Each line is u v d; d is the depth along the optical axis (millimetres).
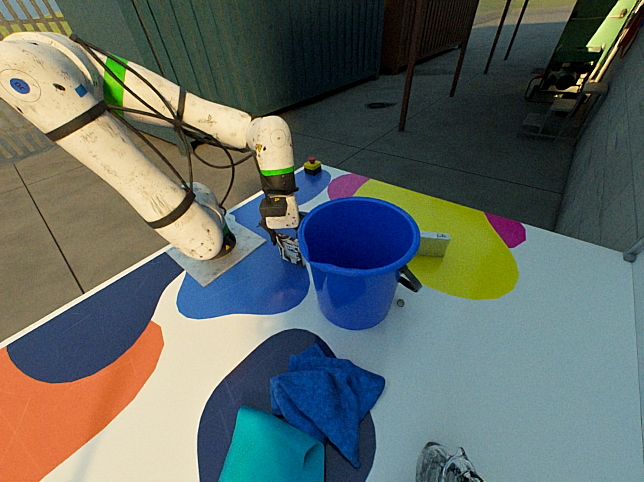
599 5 4785
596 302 666
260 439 490
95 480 478
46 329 742
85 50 504
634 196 1046
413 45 3243
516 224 917
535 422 490
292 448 448
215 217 718
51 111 399
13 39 416
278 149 634
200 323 715
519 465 447
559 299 681
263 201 655
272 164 647
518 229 897
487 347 602
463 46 4624
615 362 556
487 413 507
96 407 573
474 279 752
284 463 460
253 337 670
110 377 622
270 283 804
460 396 532
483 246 849
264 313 723
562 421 488
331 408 494
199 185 803
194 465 483
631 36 2929
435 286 744
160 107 591
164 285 834
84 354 673
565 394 520
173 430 528
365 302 559
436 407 521
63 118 410
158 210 556
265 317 713
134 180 510
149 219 570
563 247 817
